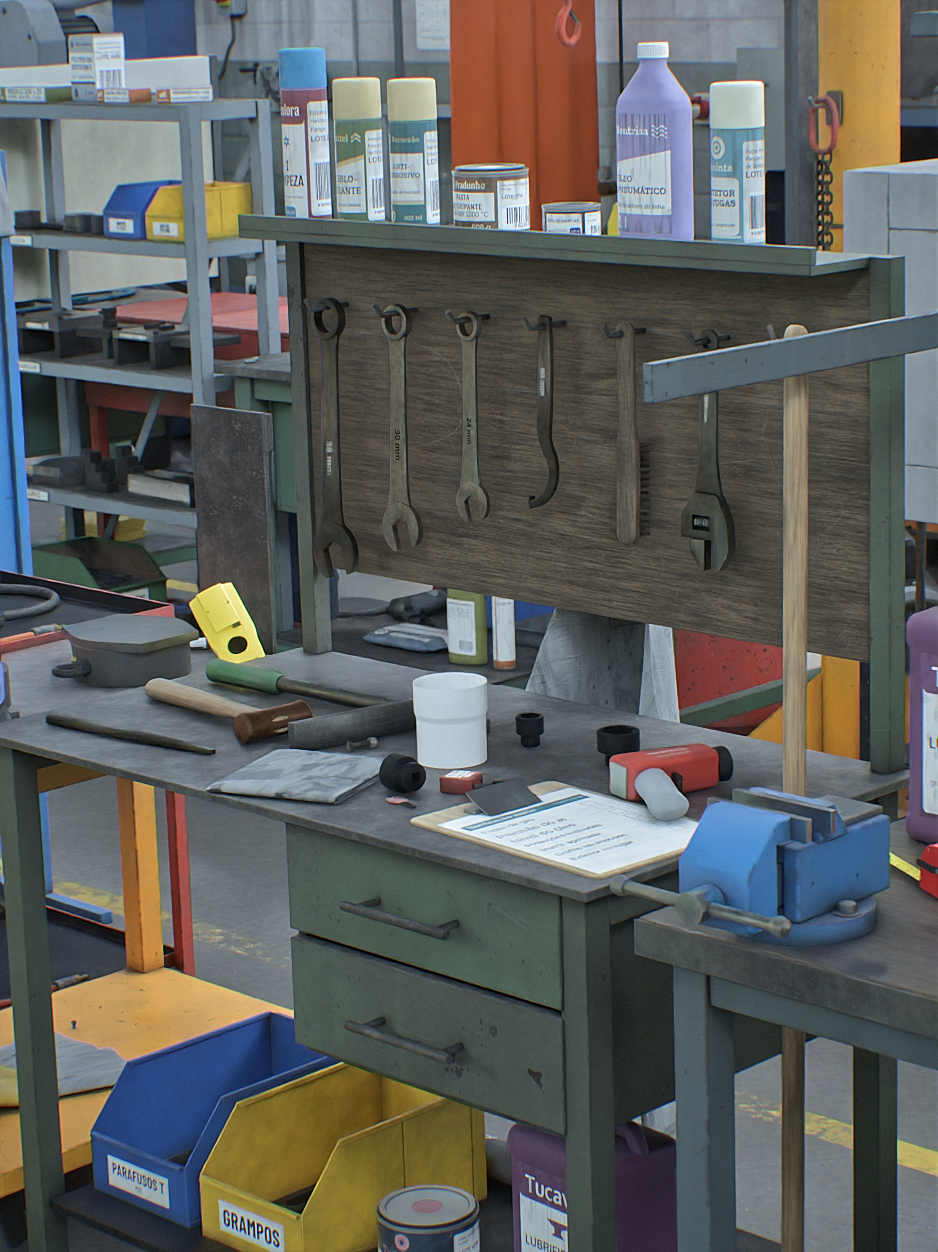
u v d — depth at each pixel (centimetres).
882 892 306.6
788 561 319.0
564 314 382.2
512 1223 392.2
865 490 352.9
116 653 442.3
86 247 749.3
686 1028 303.6
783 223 960.7
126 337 751.0
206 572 468.8
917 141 910.6
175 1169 392.4
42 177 796.8
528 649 712.9
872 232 578.1
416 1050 335.9
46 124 787.3
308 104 399.9
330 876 347.9
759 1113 478.2
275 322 740.7
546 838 334.5
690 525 366.9
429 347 400.9
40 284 801.1
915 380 577.2
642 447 376.8
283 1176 400.6
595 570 386.5
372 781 360.5
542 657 401.3
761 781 355.7
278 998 538.1
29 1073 400.6
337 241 392.6
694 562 374.1
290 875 353.1
